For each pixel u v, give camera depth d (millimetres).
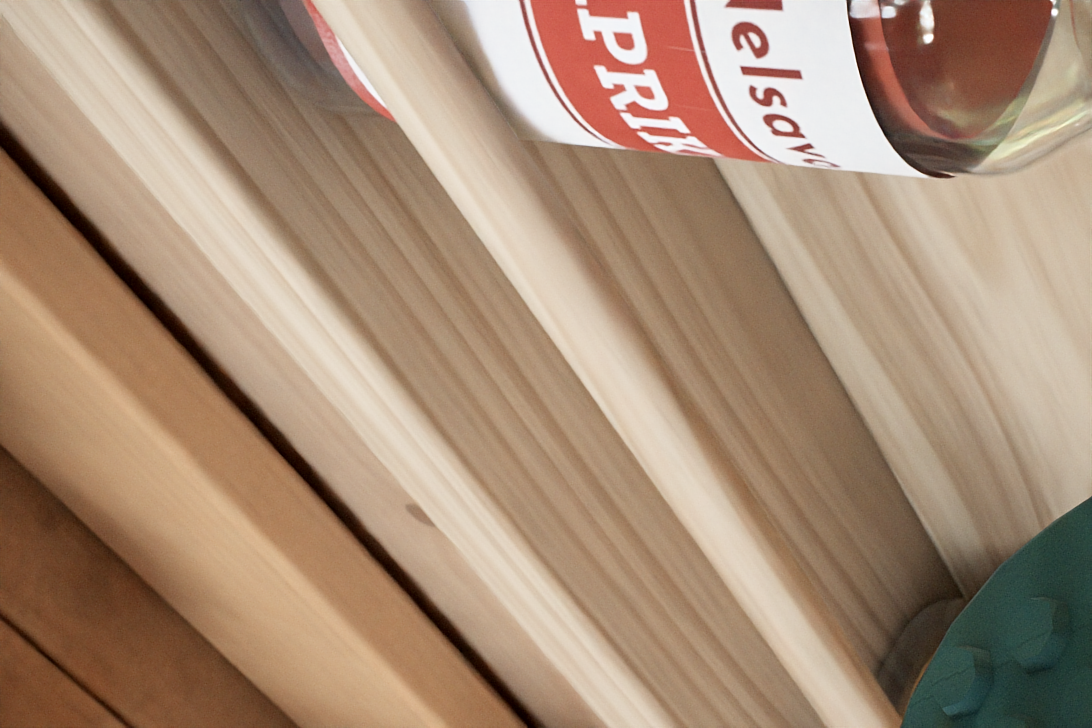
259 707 588
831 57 203
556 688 564
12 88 412
